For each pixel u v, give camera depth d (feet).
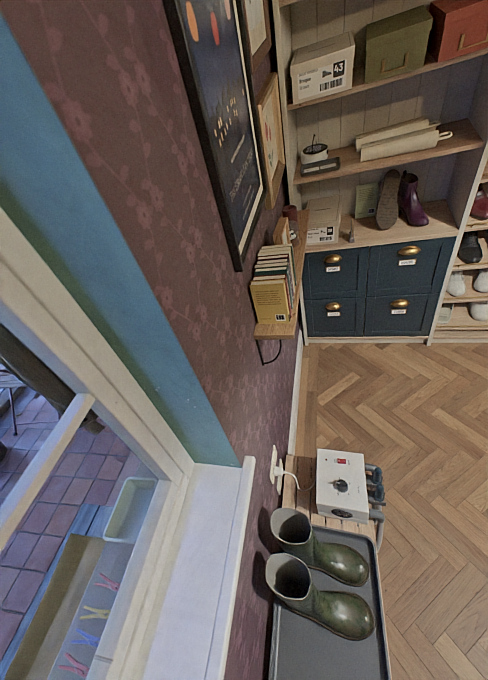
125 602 2.558
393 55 4.452
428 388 6.948
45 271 1.772
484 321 7.166
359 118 5.834
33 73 1.170
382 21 4.899
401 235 6.001
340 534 4.549
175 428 2.972
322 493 4.513
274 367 5.042
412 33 4.293
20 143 1.346
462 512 5.448
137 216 1.661
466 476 5.762
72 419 2.005
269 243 4.762
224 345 2.856
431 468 5.932
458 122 5.587
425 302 6.876
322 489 4.546
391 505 5.673
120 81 1.590
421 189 6.423
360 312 7.336
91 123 1.397
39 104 1.231
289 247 3.865
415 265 6.331
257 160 3.929
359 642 3.912
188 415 2.742
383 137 5.609
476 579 4.933
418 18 4.393
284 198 6.045
